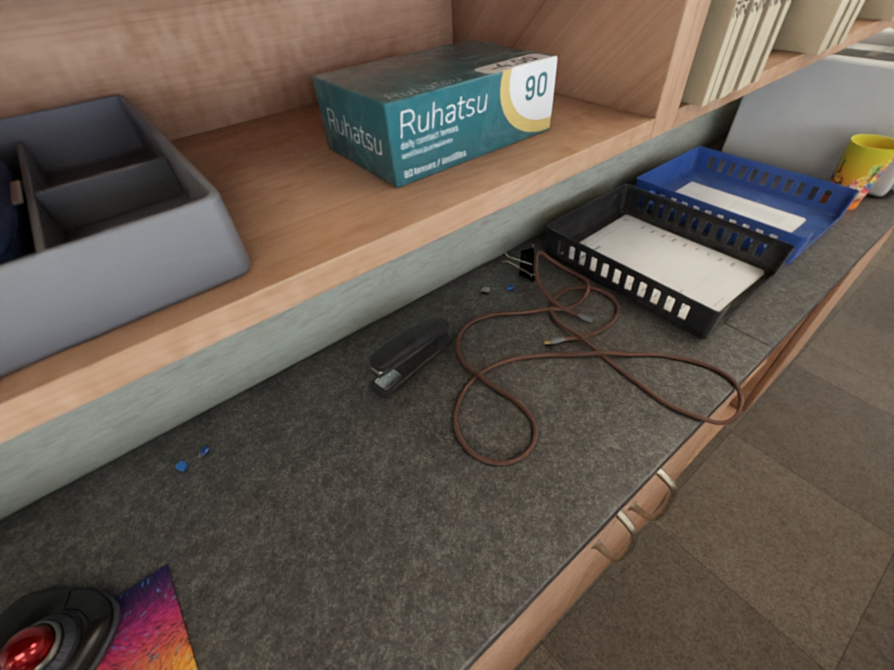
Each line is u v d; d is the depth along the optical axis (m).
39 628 0.367
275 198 0.295
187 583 0.434
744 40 0.368
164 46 0.353
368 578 0.430
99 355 0.192
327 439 0.548
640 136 0.369
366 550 0.449
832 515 1.313
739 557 1.242
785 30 0.499
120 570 0.447
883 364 1.720
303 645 0.392
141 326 0.205
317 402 0.592
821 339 1.832
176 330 0.203
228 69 0.389
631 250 0.805
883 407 1.577
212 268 0.216
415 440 0.541
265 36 0.393
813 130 0.928
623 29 0.356
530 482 0.494
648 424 0.541
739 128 1.034
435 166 0.307
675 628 1.128
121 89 0.351
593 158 0.343
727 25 0.342
